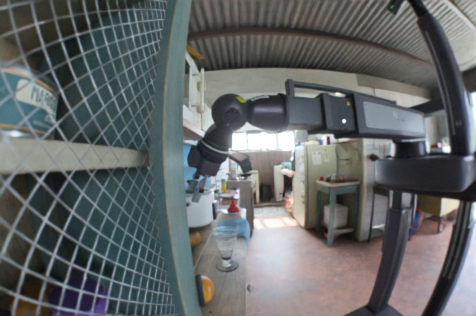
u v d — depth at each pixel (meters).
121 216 0.193
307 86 0.341
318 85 0.344
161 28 0.155
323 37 1.258
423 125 0.363
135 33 0.200
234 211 1.040
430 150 1.668
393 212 0.590
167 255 0.149
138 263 0.191
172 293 0.148
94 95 0.200
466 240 0.198
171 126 0.169
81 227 0.197
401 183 0.371
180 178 0.189
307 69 1.839
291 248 2.013
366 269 1.228
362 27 1.079
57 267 0.202
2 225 0.126
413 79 1.666
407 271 0.933
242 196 2.699
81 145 0.084
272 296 1.175
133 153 0.147
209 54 1.671
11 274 0.107
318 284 1.225
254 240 2.363
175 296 0.148
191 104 0.570
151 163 0.151
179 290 0.148
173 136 0.174
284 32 1.261
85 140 0.199
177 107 0.185
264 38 1.437
